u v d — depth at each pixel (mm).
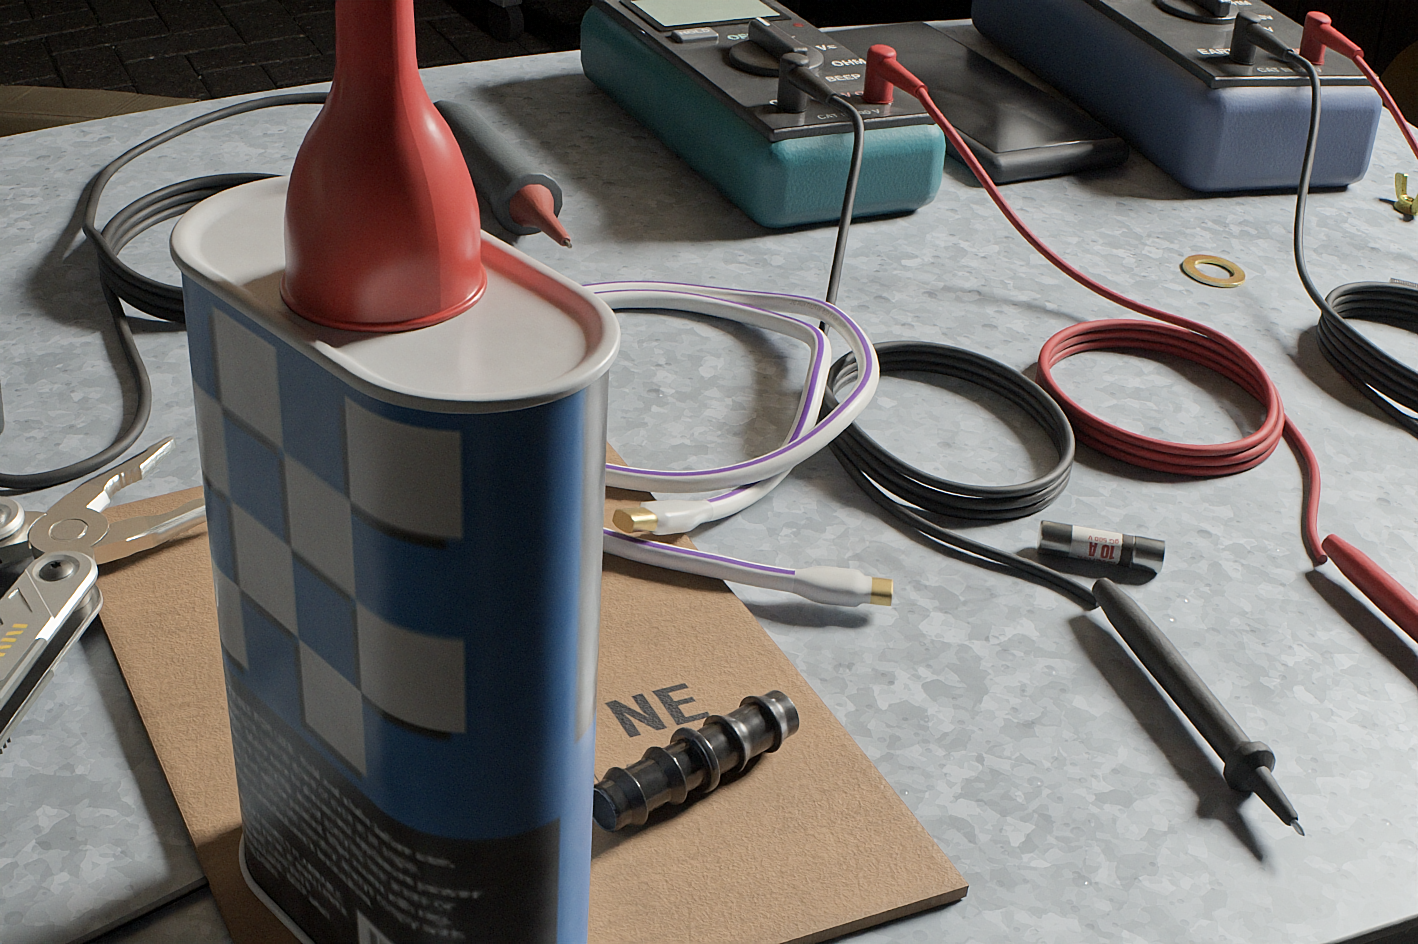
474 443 325
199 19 3035
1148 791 509
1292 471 623
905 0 3140
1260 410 650
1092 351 673
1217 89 739
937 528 584
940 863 483
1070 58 820
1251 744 501
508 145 735
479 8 3056
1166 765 517
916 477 591
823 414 624
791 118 707
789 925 467
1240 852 494
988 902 480
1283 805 492
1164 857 492
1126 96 788
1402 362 682
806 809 495
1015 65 873
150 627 546
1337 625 563
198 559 568
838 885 477
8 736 513
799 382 650
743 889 476
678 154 767
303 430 349
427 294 336
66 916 474
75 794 504
